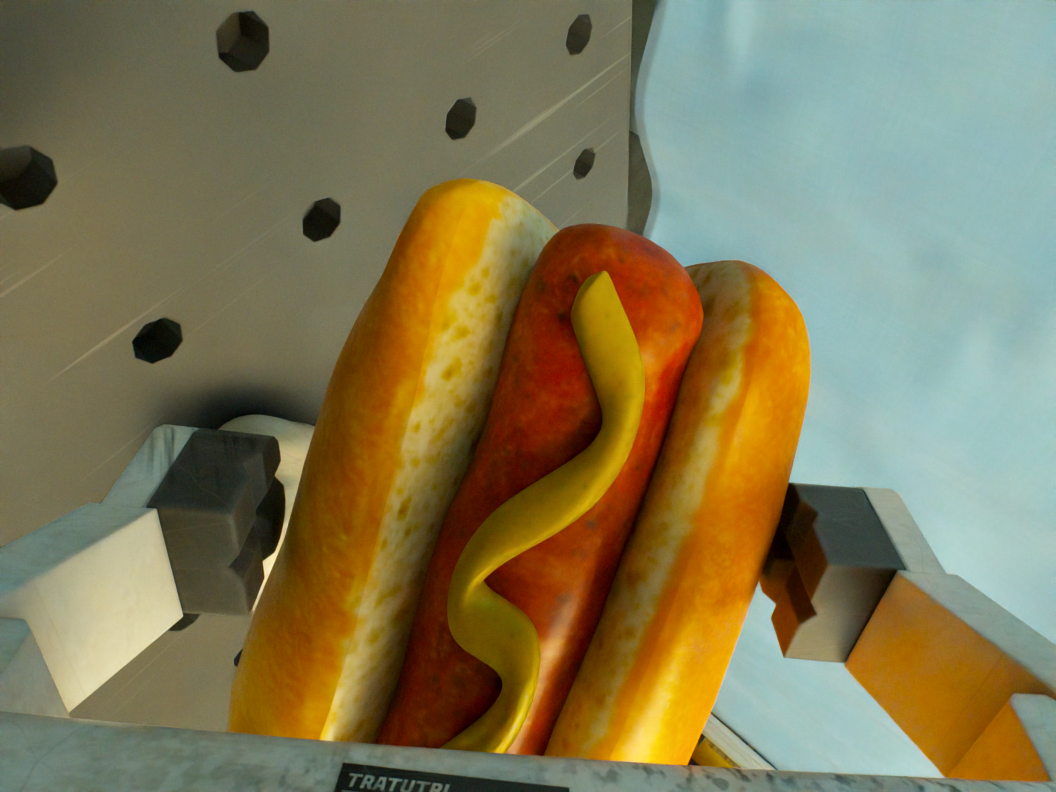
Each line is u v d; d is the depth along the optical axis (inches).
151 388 7.25
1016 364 9.56
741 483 3.31
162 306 6.82
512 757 2.11
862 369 11.59
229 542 3.30
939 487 12.28
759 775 2.13
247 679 3.82
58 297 6.02
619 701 3.33
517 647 3.18
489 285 3.48
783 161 9.61
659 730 3.44
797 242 10.86
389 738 3.72
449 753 2.10
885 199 8.92
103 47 5.23
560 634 3.37
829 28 8.31
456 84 8.00
